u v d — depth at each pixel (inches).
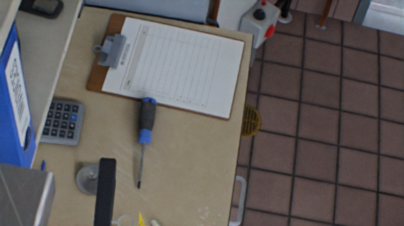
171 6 63.66
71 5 40.78
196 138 59.00
